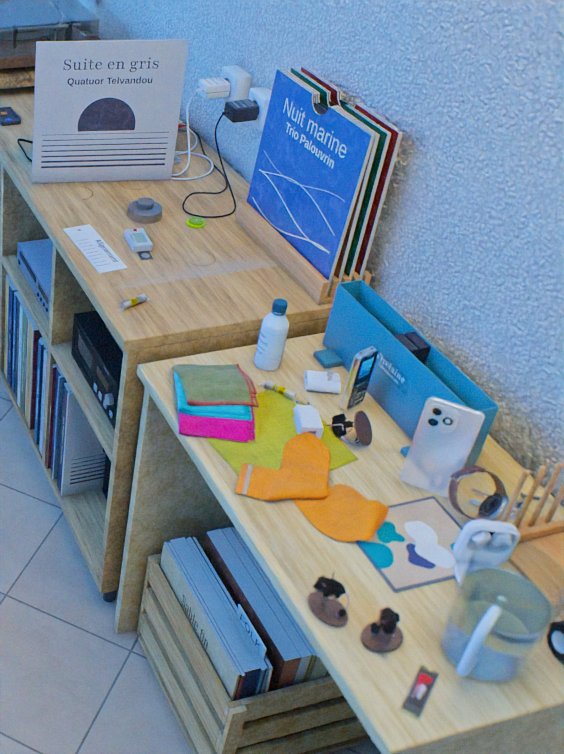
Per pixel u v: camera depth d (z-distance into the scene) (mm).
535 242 1417
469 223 1542
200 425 1544
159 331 1703
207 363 1696
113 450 1858
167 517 1935
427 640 1234
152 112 2072
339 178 1687
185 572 1849
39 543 2336
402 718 1144
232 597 1862
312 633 1243
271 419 1577
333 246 1727
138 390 1760
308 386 1627
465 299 1578
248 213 1967
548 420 1447
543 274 1412
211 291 1809
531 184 1408
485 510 1390
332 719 1826
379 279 1788
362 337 1622
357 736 1898
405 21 1611
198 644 1798
